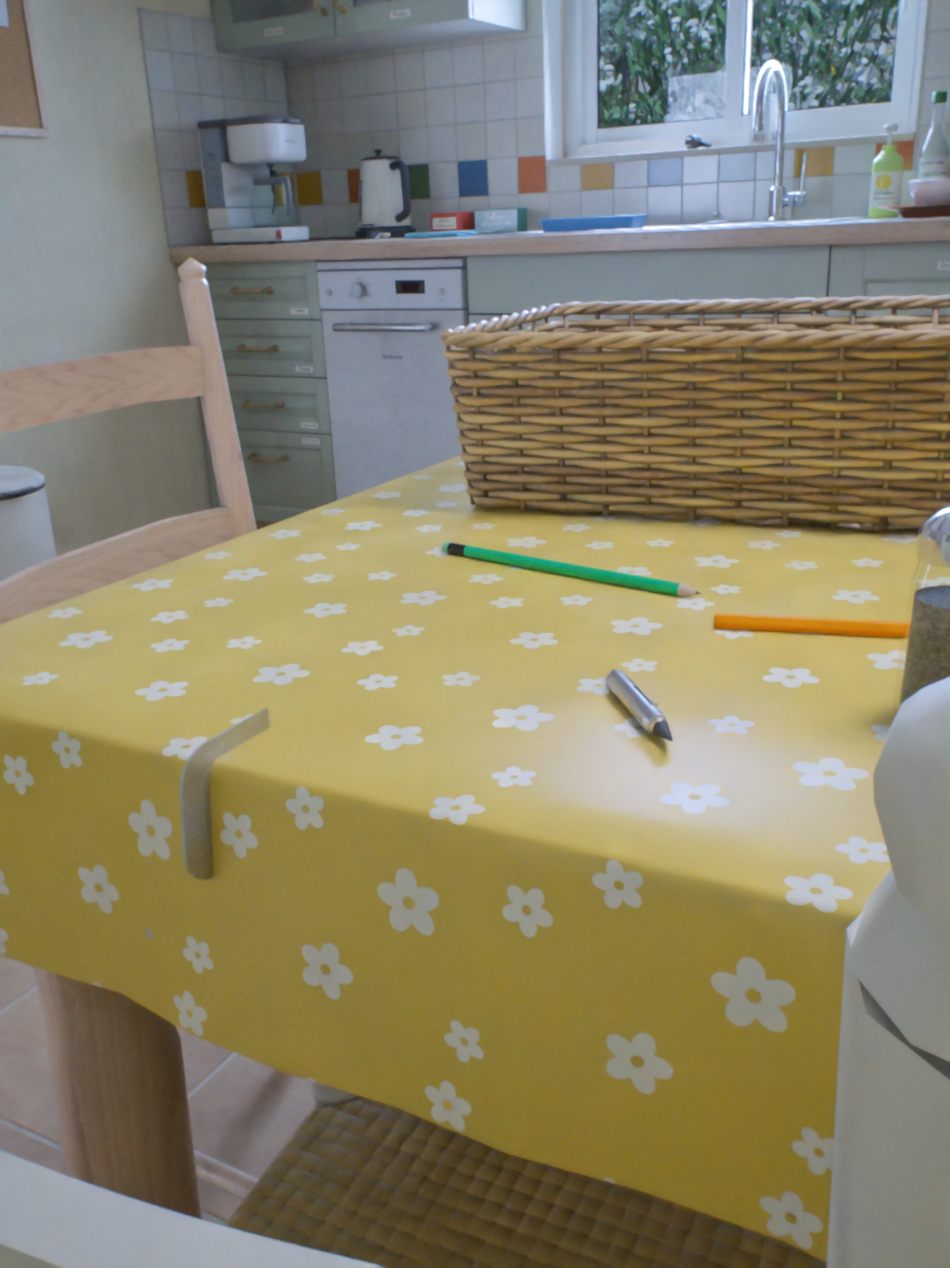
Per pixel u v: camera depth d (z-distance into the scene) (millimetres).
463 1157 675
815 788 434
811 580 674
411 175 3600
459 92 3444
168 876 503
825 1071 375
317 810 453
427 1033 452
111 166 3159
